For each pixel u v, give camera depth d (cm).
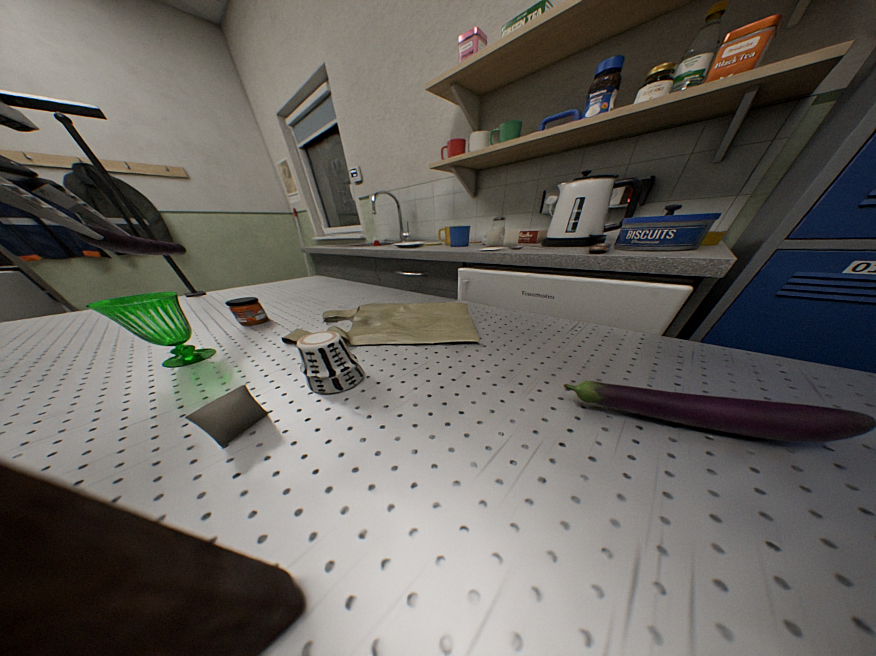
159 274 215.3
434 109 111.6
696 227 47.6
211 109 197.3
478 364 37.1
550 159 92.2
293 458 22.7
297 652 12.1
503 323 52.6
